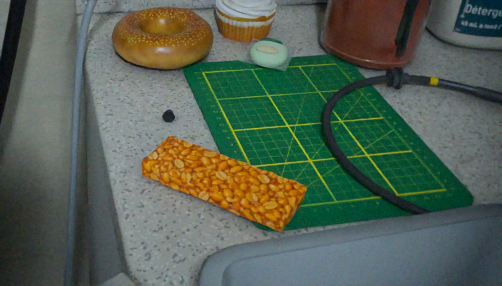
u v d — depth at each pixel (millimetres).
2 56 698
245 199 457
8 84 717
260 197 458
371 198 486
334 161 523
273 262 355
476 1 687
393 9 624
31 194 881
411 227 375
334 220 463
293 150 533
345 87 600
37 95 805
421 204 483
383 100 608
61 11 755
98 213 744
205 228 454
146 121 564
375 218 469
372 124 572
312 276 366
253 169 484
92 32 706
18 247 925
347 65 664
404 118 589
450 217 384
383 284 384
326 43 682
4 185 864
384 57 650
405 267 384
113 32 654
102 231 708
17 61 776
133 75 631
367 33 642
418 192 494
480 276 404
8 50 692
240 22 688
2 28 750
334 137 552
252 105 589
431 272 392
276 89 616
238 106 586
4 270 941
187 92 609
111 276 643
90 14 637
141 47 621
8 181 862
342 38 660
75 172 727
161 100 595
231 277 347
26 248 929
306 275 365
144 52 620
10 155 842
